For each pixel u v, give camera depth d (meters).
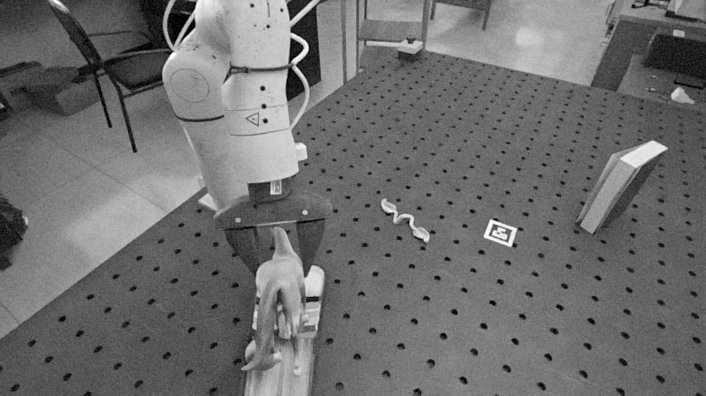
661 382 0.561
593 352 0.587
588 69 3.480
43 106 2.916
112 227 2.021
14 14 2.829
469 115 1.114
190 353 0.587
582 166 0.934
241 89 0.377
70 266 1.829
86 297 0.661
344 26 2.167
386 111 1.131
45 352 0.587
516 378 0.559
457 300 0.657
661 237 0.762
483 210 0.821
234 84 0.376
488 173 0.914
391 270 0.704
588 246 0.745
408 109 1.140
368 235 0.768
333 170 0.923
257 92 0.380
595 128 1.063
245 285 0.680
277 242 0.523
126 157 2.484
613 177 0.686
